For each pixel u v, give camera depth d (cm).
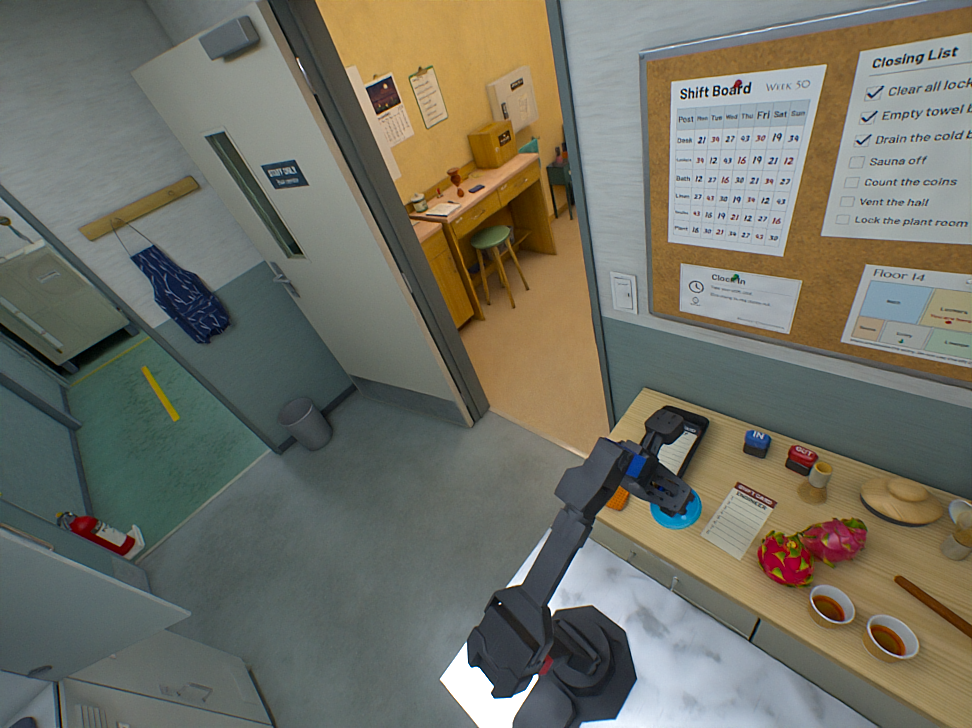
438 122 292.0
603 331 124.0
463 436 247.3
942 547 79.0
